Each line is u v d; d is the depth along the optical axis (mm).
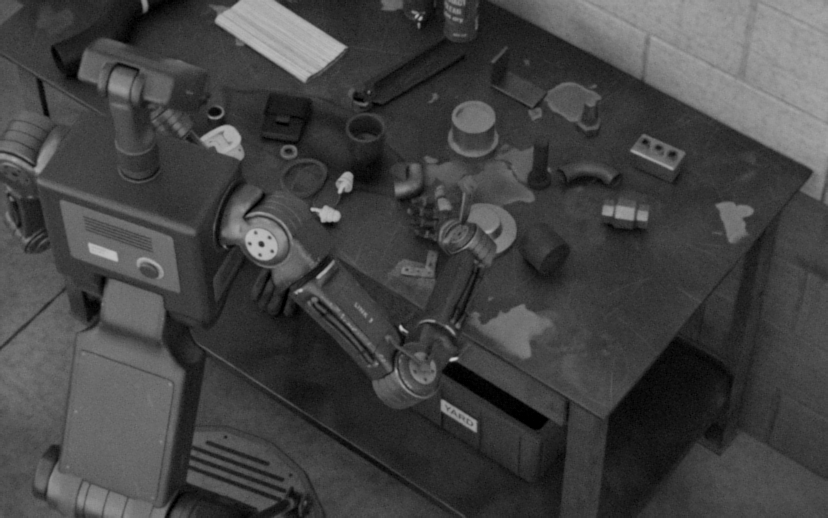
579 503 3823
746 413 4482
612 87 3965
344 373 4391
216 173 3264
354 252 3723
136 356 3473
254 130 3906
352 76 3989
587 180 3822
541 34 4054
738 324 4247
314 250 3257
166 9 4104
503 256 3714
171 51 4033
